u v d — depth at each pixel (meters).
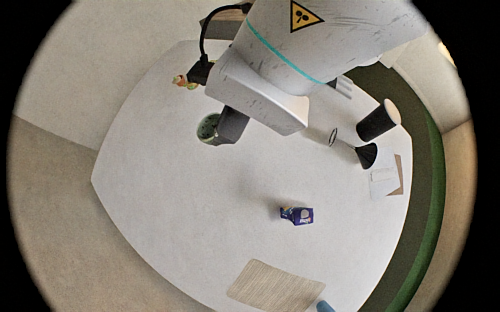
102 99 0.901
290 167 0.436
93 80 0.647
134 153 0.522
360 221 0.365
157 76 0.619
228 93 0.098
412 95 1.128
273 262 0.382
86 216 0.392
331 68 0.062
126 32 0.611
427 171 0.835
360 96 0.457
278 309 0.330
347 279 0.319
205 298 0.370
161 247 0.428
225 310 0.351
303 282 0.348
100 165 0.555
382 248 0.314
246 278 0.376
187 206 0.448
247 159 0.457
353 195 0.389
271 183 0.434
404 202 0.329
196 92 0.540
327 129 0.446
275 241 0.397
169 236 0.434
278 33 0.053
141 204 0.470
